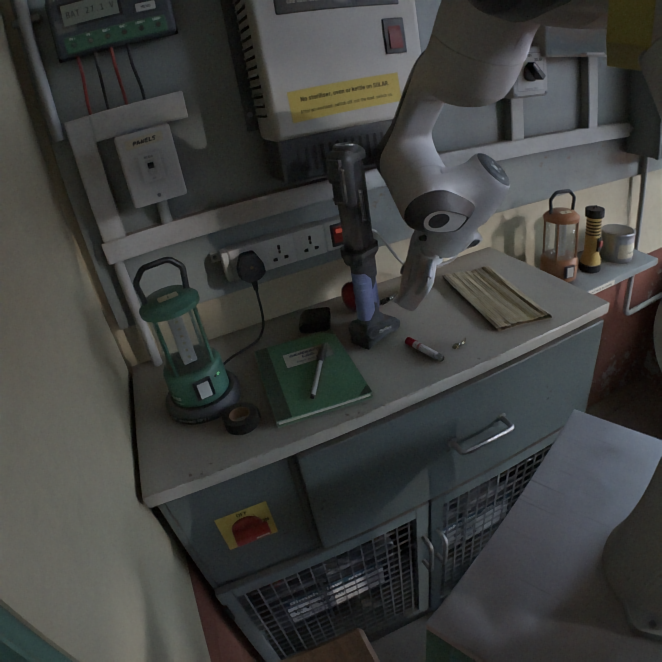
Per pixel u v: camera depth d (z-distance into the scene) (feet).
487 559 1.510
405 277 2.686
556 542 1.500
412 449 2.380
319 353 2.545
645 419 5.087
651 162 3.964
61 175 2.199
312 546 2.535
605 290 4.566
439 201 2.043
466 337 2.564
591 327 2.595
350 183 2.157
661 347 0.768
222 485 2.067
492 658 1.193
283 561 2.500
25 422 1.087
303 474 2.145
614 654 1.090
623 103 3.490
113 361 2.517
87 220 2.356
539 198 3.550
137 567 1.509
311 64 2.139
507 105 3.003
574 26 1.055
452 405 2.351
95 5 1.782
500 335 2.522
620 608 1.214
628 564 1.226
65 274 2.026
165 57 2.149
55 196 2.236
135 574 1.453
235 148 2.511
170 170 2.262
